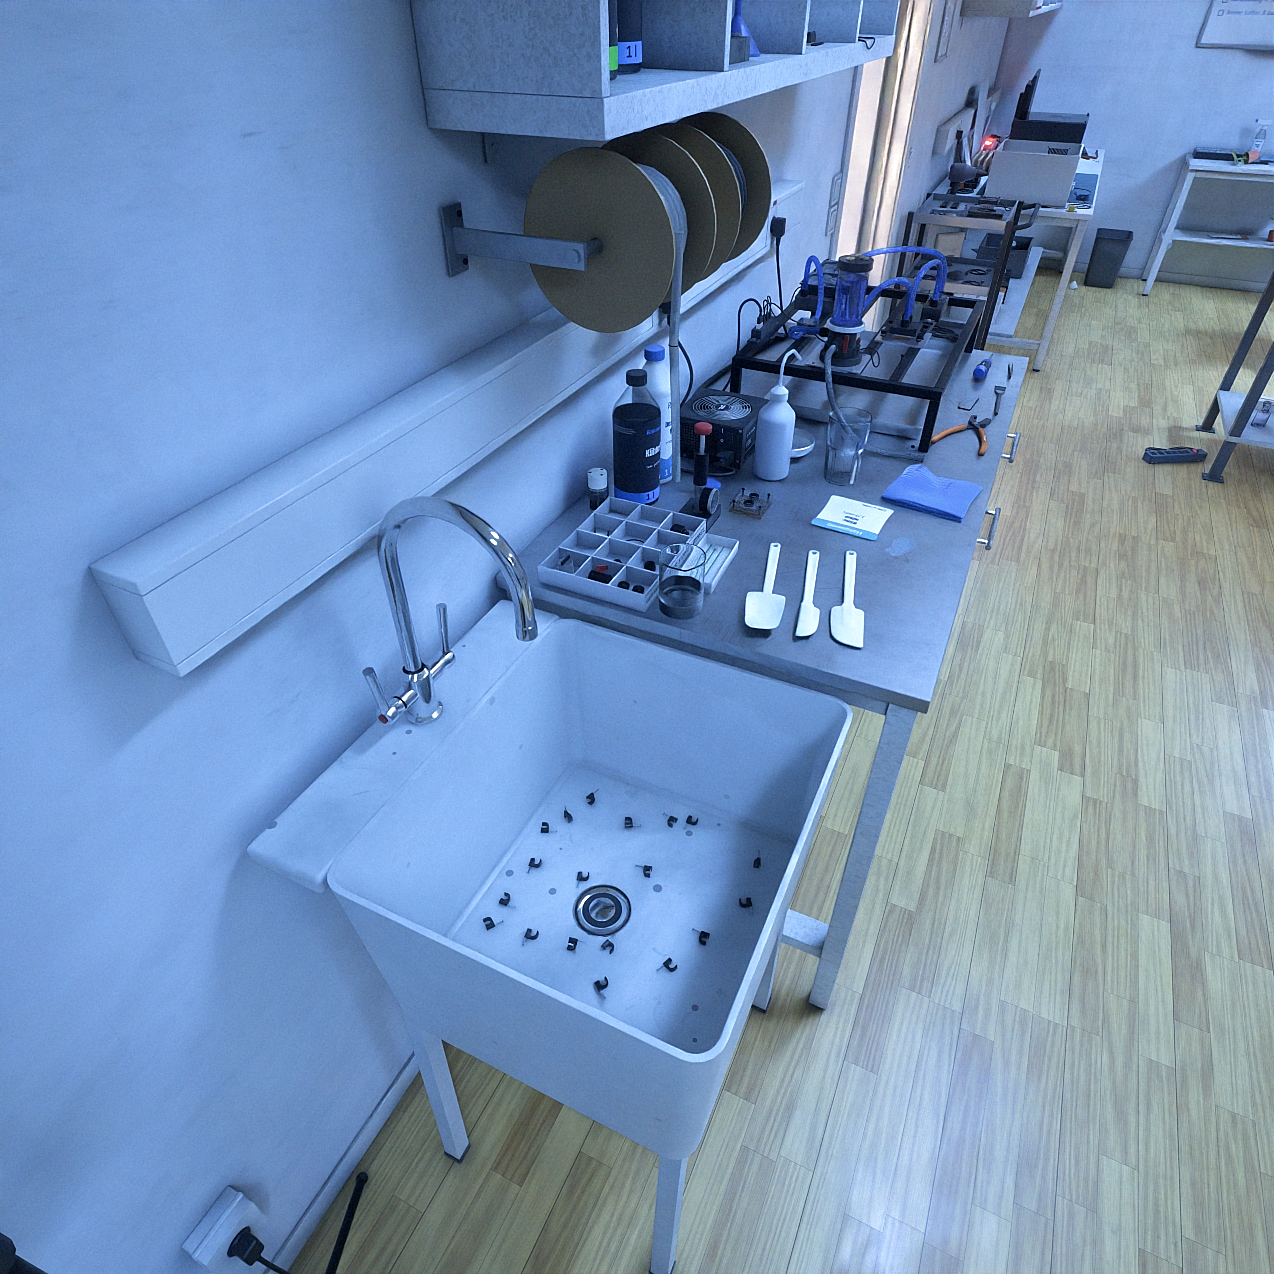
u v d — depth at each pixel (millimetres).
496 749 1212
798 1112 1527
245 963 1046
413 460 979
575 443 1473
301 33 757
